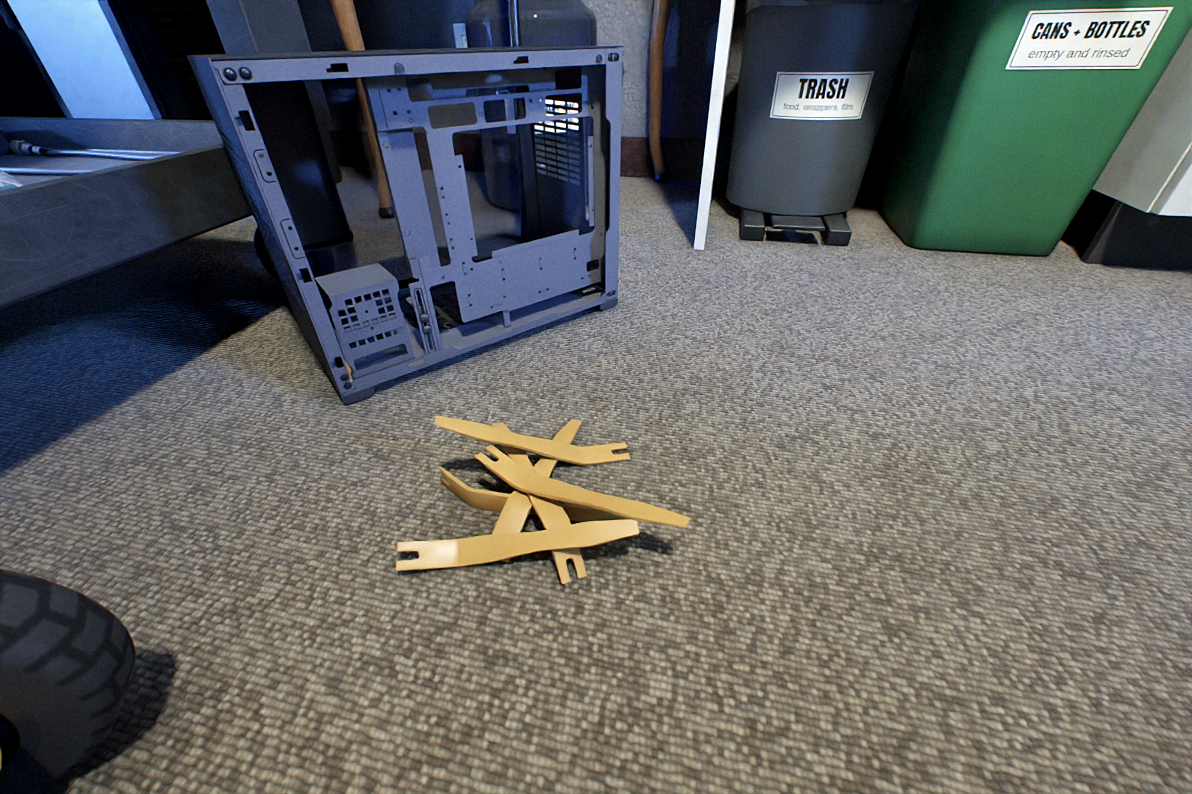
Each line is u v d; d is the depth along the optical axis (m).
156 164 0.470
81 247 0.422
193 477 0.443
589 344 0.624
